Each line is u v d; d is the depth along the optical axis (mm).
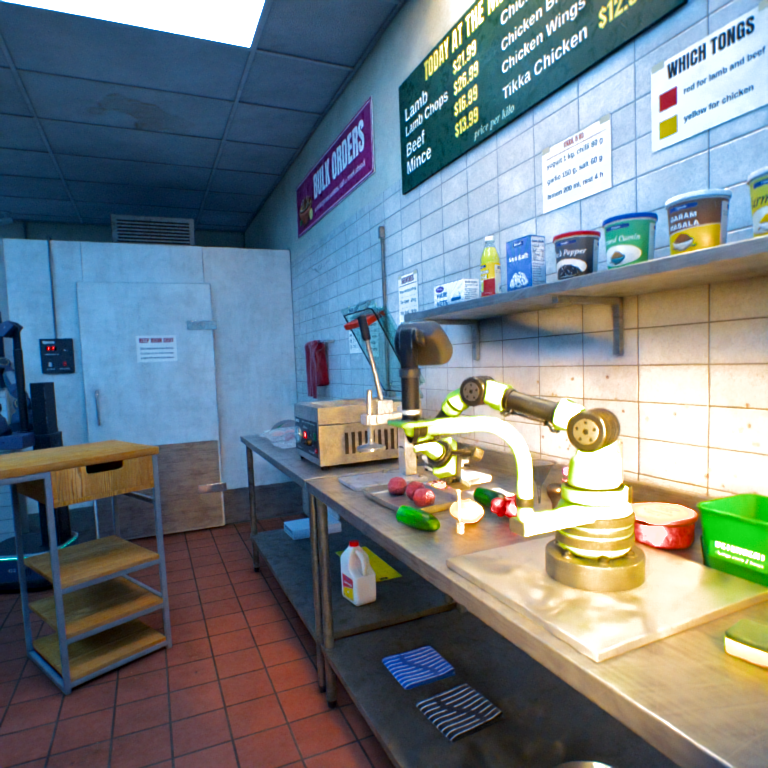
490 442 2069
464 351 2195
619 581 904
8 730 1943
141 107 3345
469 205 2087
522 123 1768
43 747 1848
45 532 3312
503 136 1864
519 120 1781
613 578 903
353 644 2019
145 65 2883
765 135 1084
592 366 1565
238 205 5500
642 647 761
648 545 1152
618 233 1196
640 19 1315
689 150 1238
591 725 1512
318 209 3806
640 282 1158
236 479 4544
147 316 4096
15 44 2641
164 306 4142
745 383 1159
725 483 1215
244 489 4575
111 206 5321
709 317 1224
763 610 852
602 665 722
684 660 724
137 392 4097
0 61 2778
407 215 2572
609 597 888
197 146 3986
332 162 3475
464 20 2004
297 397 4708
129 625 2611
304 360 4420
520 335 1859
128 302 4035
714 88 1171
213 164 4359
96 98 3206
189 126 3647
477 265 2067
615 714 669
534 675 1769
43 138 3700
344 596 2422
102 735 1903
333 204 3510
